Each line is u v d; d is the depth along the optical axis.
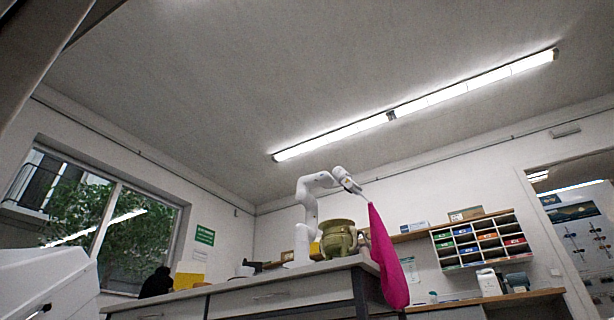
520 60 2.635
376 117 3.145
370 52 2.501
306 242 1.519
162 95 2.752
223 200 4.098
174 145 3.367
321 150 3.612
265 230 4.386
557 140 3.090
